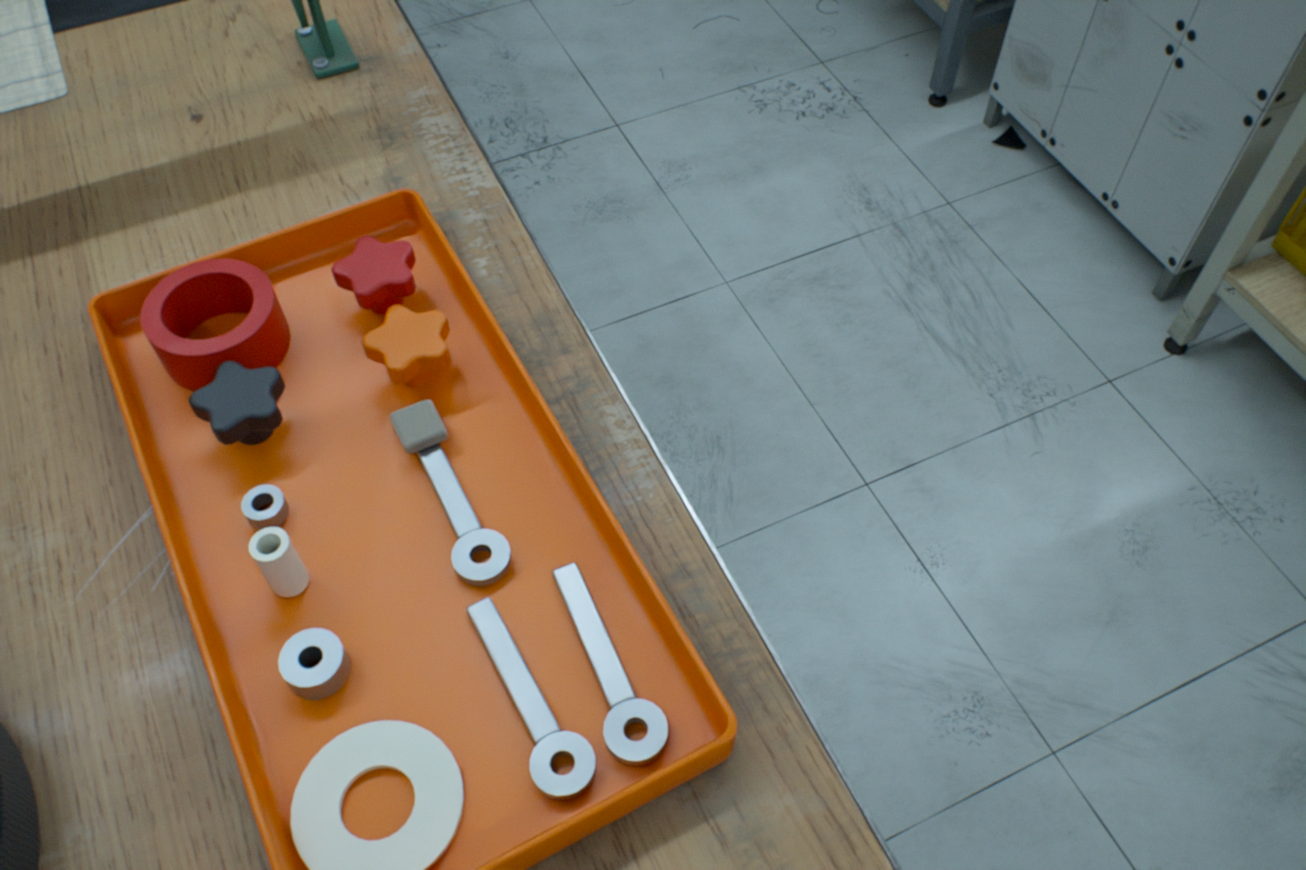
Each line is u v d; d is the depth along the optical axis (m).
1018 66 1.736
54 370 0.477
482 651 0.400
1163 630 1.335
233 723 0.365
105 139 0.564
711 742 0.361
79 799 0.371
